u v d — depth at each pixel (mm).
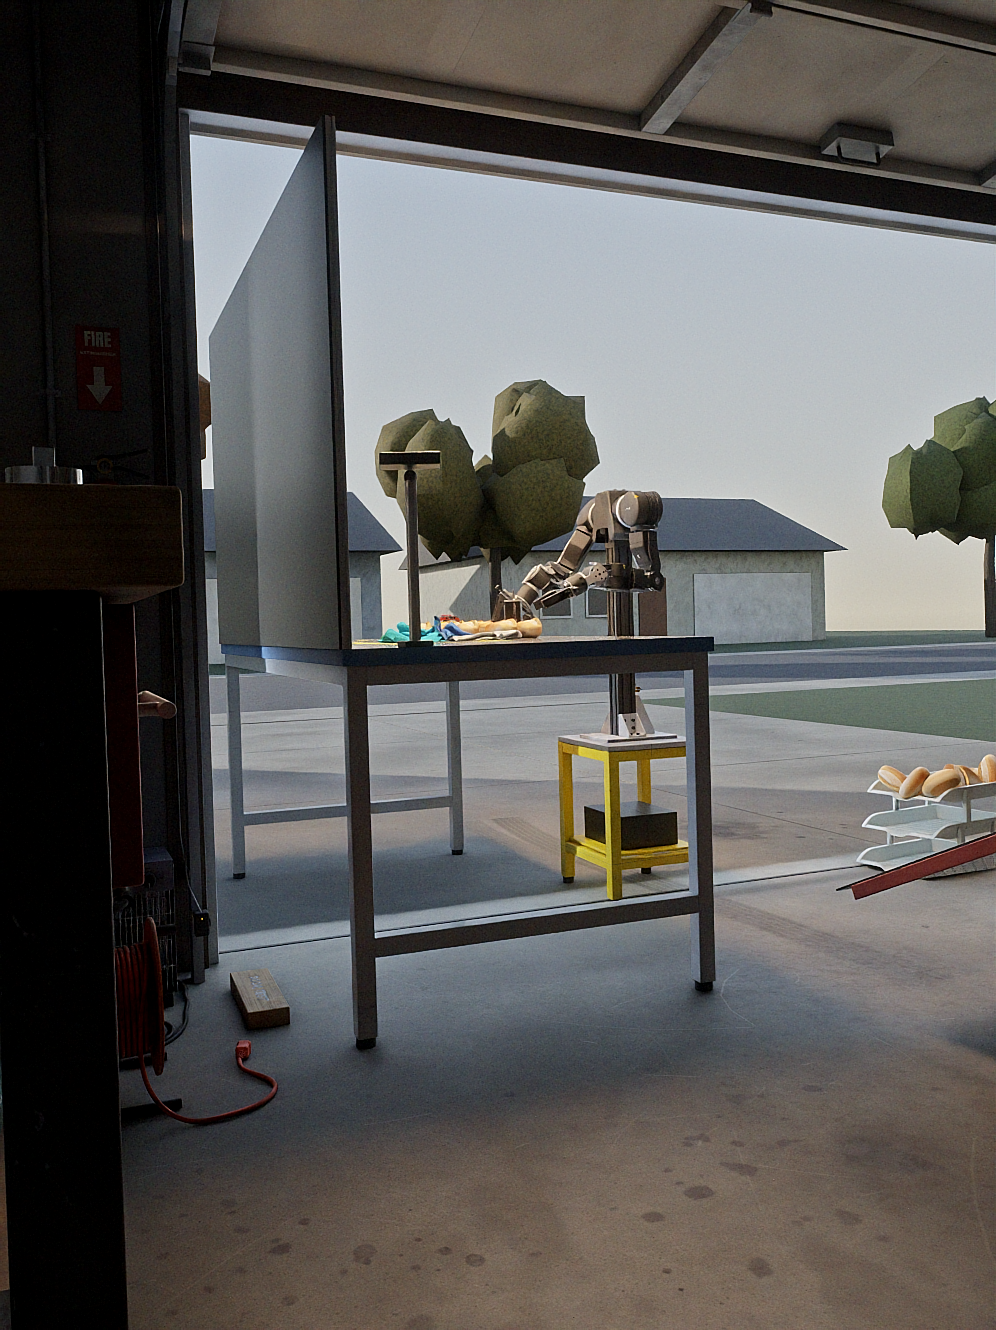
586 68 2827
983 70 2999
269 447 2810
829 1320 1335
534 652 2346
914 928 2977
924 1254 1467
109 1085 465
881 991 2490
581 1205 1614
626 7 2627
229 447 3432
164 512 441
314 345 2299
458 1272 1456
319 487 2304
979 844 2008
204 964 2798
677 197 3429
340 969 2763
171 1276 1465
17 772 450
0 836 447
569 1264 1467
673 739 3409
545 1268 1459
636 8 2633
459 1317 1361
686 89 2878
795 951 2804
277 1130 1884
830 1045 2186
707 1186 1658
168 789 2759
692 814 2524
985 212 3746
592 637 2840
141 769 2737
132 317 2716
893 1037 2218
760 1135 1816
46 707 453
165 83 2573
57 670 455
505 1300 1393
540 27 2664
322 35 2616
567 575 3509
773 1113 1895
